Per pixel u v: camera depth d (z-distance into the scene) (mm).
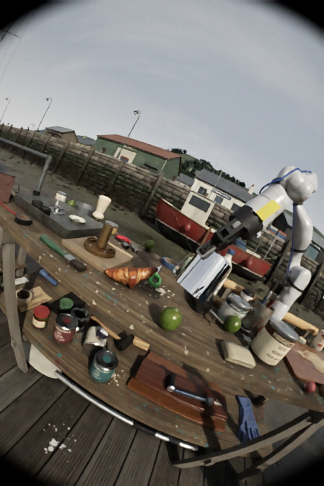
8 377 540
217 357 364
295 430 319
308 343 690
